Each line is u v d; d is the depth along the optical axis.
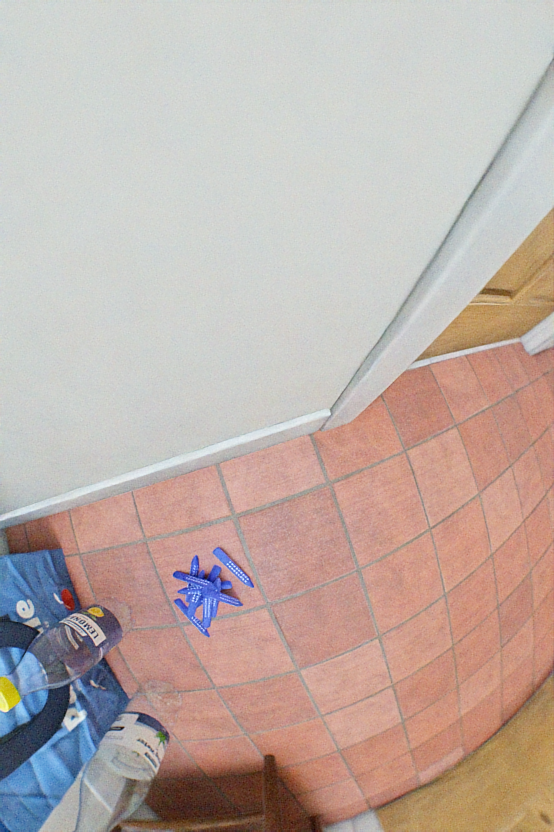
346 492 0.423
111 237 0.057
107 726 0.176
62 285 0.062
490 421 0.483
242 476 0.423
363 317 0.165
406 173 0.056
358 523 0.410
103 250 0.060
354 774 0.215
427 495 0.427
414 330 0.170
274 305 0.129
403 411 0.471
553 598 0.346
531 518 0.418
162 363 0.142
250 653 0.336
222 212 0.066
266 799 0.132
